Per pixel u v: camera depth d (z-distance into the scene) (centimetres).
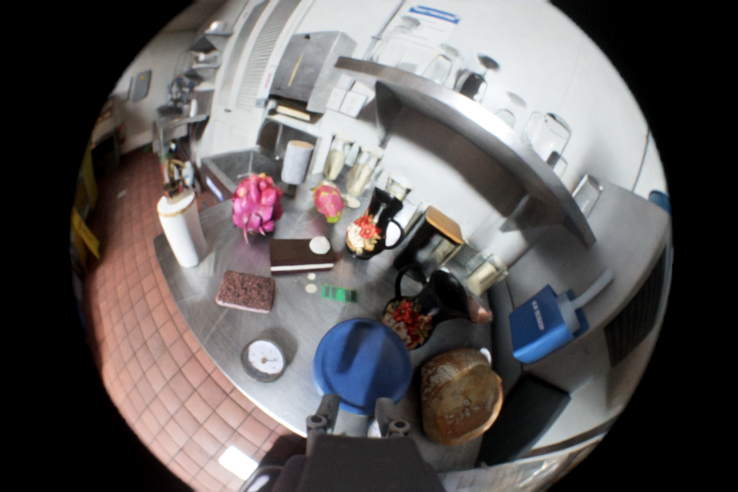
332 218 41.9
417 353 28.4
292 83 41.7
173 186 12.2
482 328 40.1
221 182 42.5
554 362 17.6
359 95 46.5
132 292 36.1
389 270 41.8
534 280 36.6
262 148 71.8
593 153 18.2
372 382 14.3
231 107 68.8
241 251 27.7
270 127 64.2
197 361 50.2
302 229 39.1
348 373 14.2
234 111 69.6
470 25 17.0
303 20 29.0
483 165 44.0
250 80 54.7
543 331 19.3
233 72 53.4
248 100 62.3
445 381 19.6
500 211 47.7
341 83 46.7
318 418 6.5
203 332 15.2
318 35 28.0
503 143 21.0
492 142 25.5
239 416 42.6
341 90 47.3
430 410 17.6
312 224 41.8
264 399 13.8
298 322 24.3
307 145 38.4
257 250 29.7
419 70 35.7
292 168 38.4
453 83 34.3
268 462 25.1
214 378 50.3
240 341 17.8
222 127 82.6
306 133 59.5
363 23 28.2
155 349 32.8
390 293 36.8
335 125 56.9
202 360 52.8
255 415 48.2
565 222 24.6
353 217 51.6
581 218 17.2
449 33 22.7
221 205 32.1
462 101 20.3
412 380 23.9
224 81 59.5
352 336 17.5
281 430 48.3
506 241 51.1
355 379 14.0
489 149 33.0
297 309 25.8
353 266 37.9
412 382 23.6
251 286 23.5
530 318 24.5
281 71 39.6
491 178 44.7
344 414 16.5
